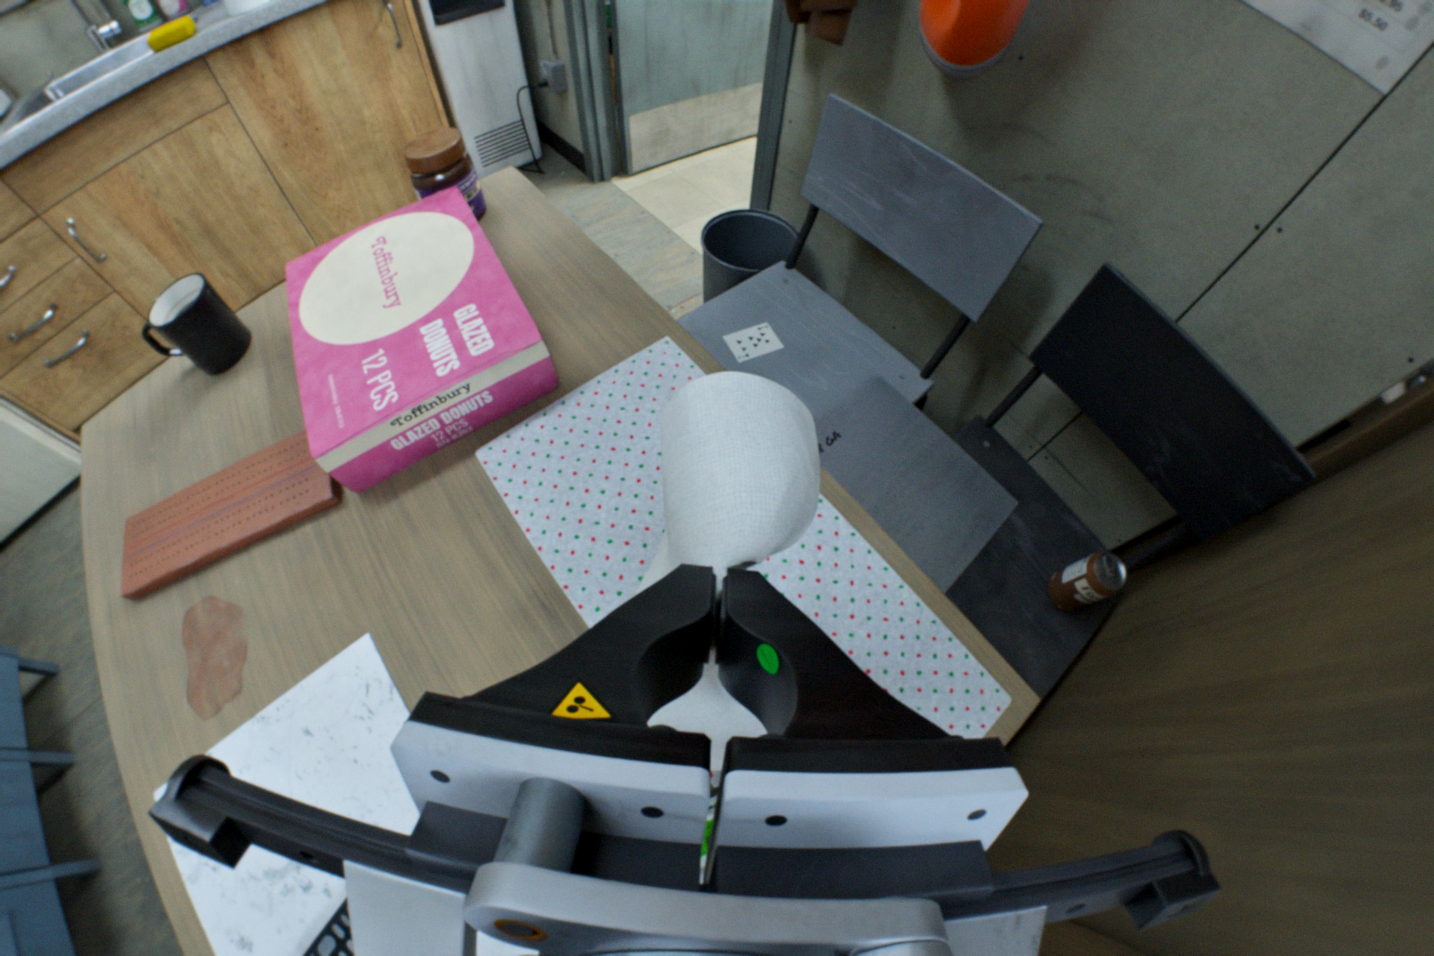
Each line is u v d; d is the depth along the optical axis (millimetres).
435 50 1261
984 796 59
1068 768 548
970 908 58
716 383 159
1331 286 400
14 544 942
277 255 1241
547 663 87
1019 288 792
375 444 375
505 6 1288
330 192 1235
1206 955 208
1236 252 480
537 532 403
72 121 589
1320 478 493
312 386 373
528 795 53
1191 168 470
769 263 1242
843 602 396
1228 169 434
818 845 62
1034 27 509
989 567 737
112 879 637
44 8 574
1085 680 702
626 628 101
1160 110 458
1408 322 340
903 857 61
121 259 877
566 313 513
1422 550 275
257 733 302
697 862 59
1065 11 466
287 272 435
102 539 349
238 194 1030
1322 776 238
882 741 67
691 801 57
